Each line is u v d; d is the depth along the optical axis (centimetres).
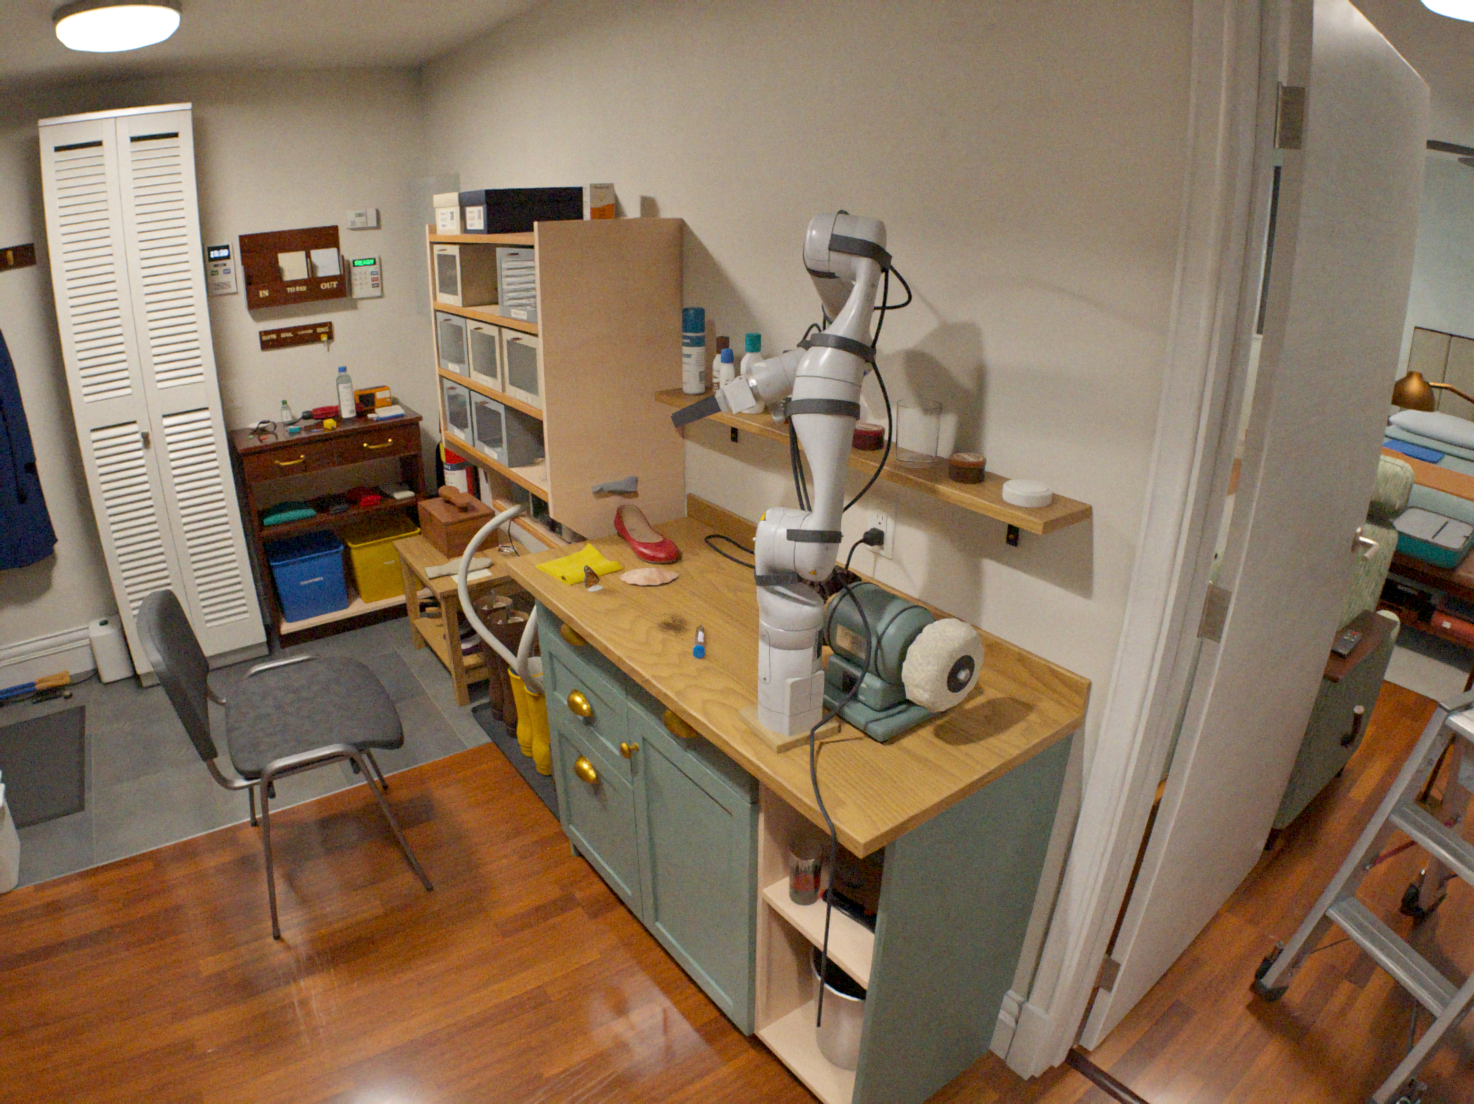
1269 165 100.1
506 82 255.8
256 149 289.4
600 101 213.2
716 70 173.7
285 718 201.3
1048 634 139.9
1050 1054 160.7
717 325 194.3
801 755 126.4
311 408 336.0
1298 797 211.8
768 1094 160.6
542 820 241.6
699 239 192.4
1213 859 174.8
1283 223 105.3
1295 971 171.4
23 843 207.5
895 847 116.1
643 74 195.2
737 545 200.7
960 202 133.9
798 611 121.6
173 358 266.6
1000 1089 159.8
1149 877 147.1
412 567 299.8
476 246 220.4
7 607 277.9
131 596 279.9
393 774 257.8
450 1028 172.1
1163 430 114.0
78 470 283.9
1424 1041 132.5
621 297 193.1
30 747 250.8
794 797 118.7
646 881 185.4
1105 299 117.9
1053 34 112.1
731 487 204.1
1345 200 115.3
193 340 270.1
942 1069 157.2
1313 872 212.9
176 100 264.5
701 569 189.1
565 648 190.4
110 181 234.3
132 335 255.2
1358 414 149.6
